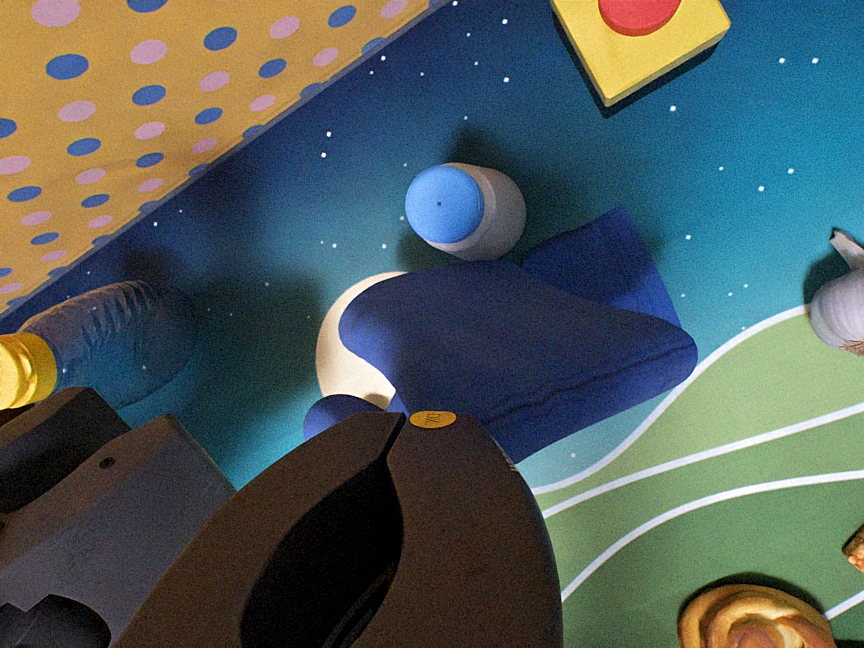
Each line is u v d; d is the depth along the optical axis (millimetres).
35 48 254
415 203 290
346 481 114
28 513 221
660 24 283
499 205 313
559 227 379
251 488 113
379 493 124
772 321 352
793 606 349
